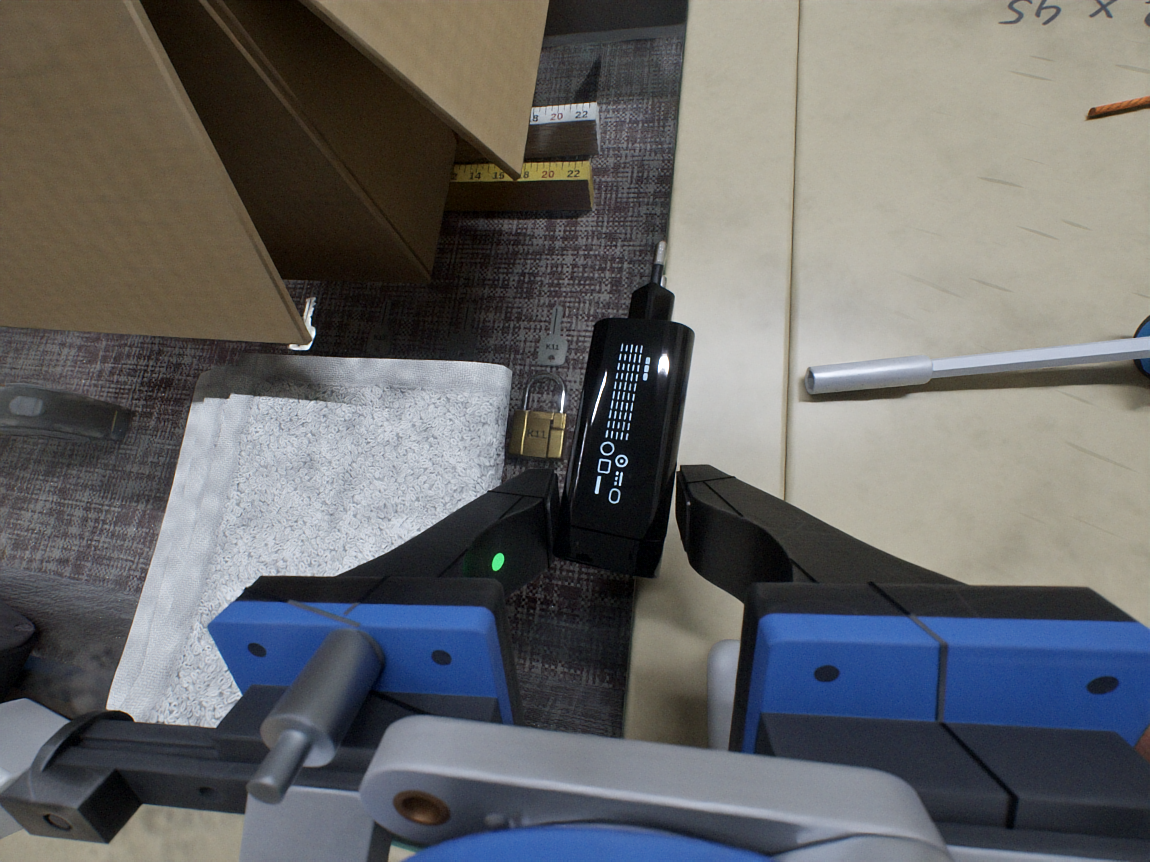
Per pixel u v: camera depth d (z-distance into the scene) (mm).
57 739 66
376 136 151
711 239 179
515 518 105
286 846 53
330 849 52
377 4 105
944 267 161
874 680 52
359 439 154
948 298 159
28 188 113
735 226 178
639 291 133
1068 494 140
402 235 173
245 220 108
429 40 115
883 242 167
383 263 186
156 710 139
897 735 53
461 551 90
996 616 52
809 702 55
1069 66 168
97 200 112
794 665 53
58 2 83
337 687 53
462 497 145
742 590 101
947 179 167
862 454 153
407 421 152
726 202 181
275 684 67
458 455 147
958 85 174
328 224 164
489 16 130
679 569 155
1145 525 135
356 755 58
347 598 65
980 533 142
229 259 116
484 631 58
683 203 184
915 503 147
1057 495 141
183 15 95
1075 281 153
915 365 144
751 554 95
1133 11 168
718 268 176
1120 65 165
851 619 53
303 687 52
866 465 152
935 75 177
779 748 52
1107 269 152
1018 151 165
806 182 177
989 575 139
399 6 109
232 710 63
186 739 66
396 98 161
